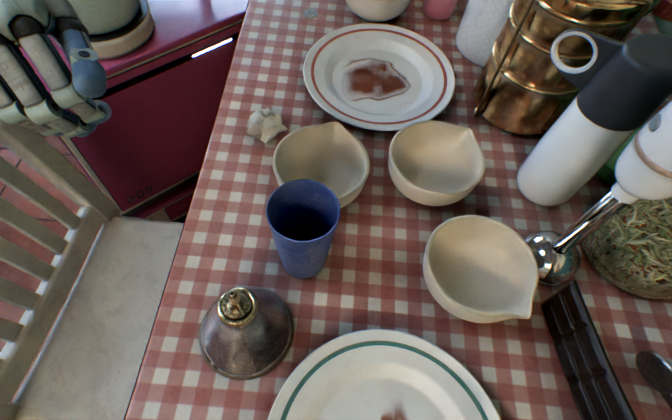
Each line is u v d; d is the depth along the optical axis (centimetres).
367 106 65.2
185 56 93.5
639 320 50.8
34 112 26.7
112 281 82.5
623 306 51.5
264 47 71.1
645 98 41.5
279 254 47.3
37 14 26.0
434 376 44.7
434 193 50.8
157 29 90.9
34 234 72.4
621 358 48.4
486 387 46.0
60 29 27.2
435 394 44.5
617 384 39.9
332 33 70.9
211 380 44.8
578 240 47.1
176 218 131.3
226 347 42.0
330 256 52.6
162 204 122.3
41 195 73.4
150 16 88.3
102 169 100.7
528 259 47.6
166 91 96.8
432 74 68.0
